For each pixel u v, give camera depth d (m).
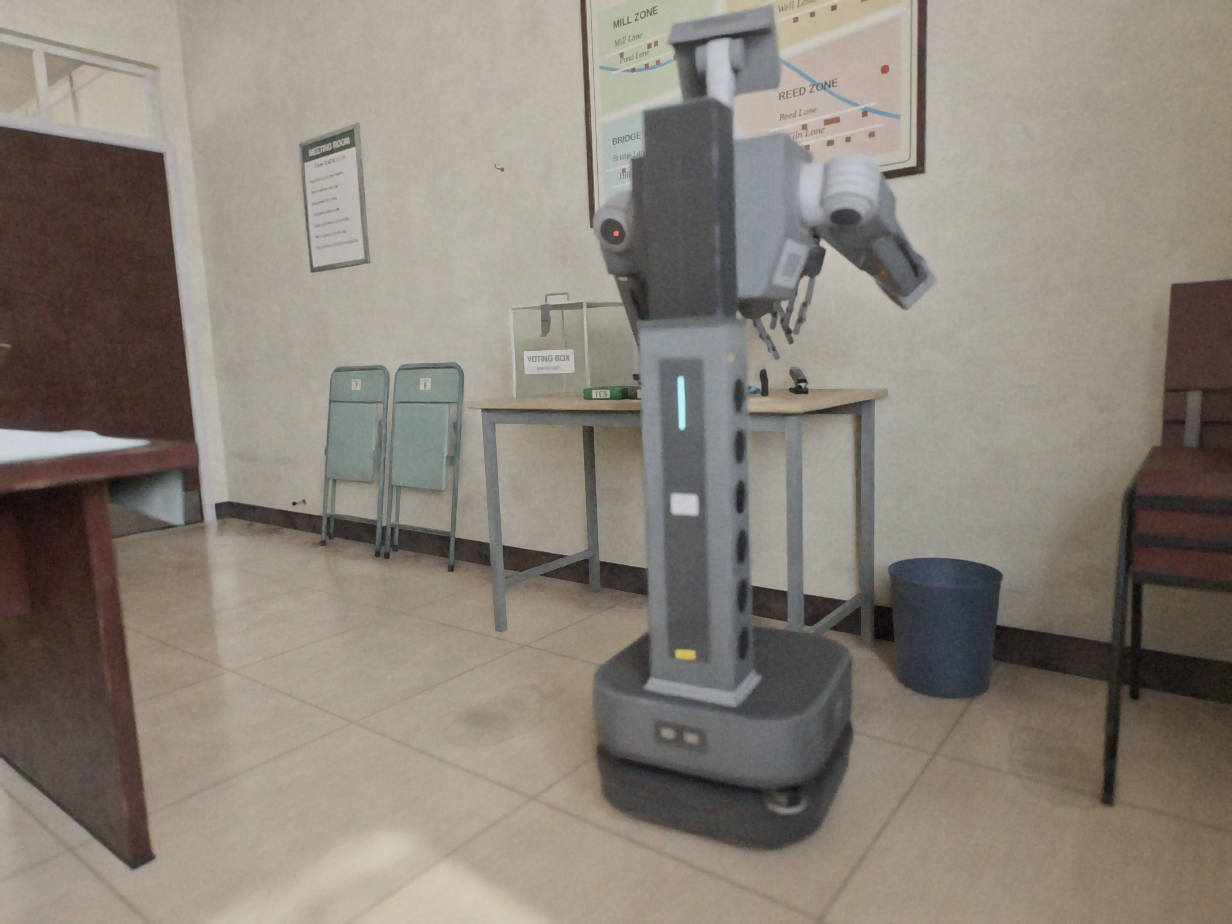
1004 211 1.997
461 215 3.178
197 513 4.531
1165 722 1.767
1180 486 1.369
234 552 3.772
